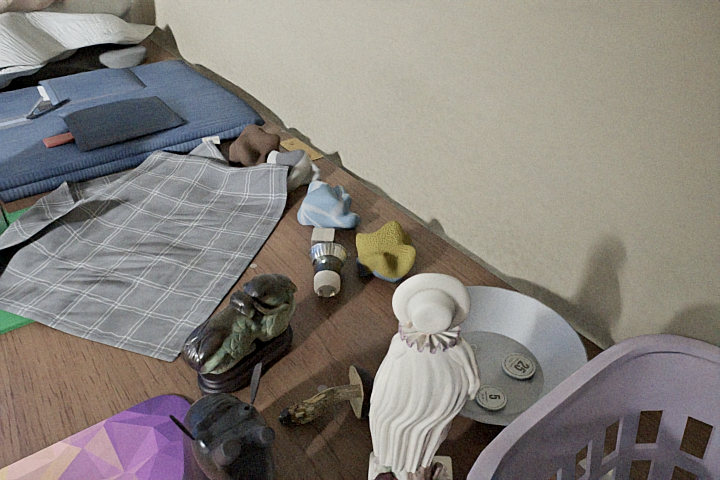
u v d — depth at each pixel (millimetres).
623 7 359
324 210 568
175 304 484
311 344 451
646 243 404
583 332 481
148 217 584
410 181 604
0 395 404
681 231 379
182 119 718
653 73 358
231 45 840
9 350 440
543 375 424
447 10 479
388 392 270
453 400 269
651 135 374
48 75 855
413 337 253
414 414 272
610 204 418
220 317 393
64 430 382
